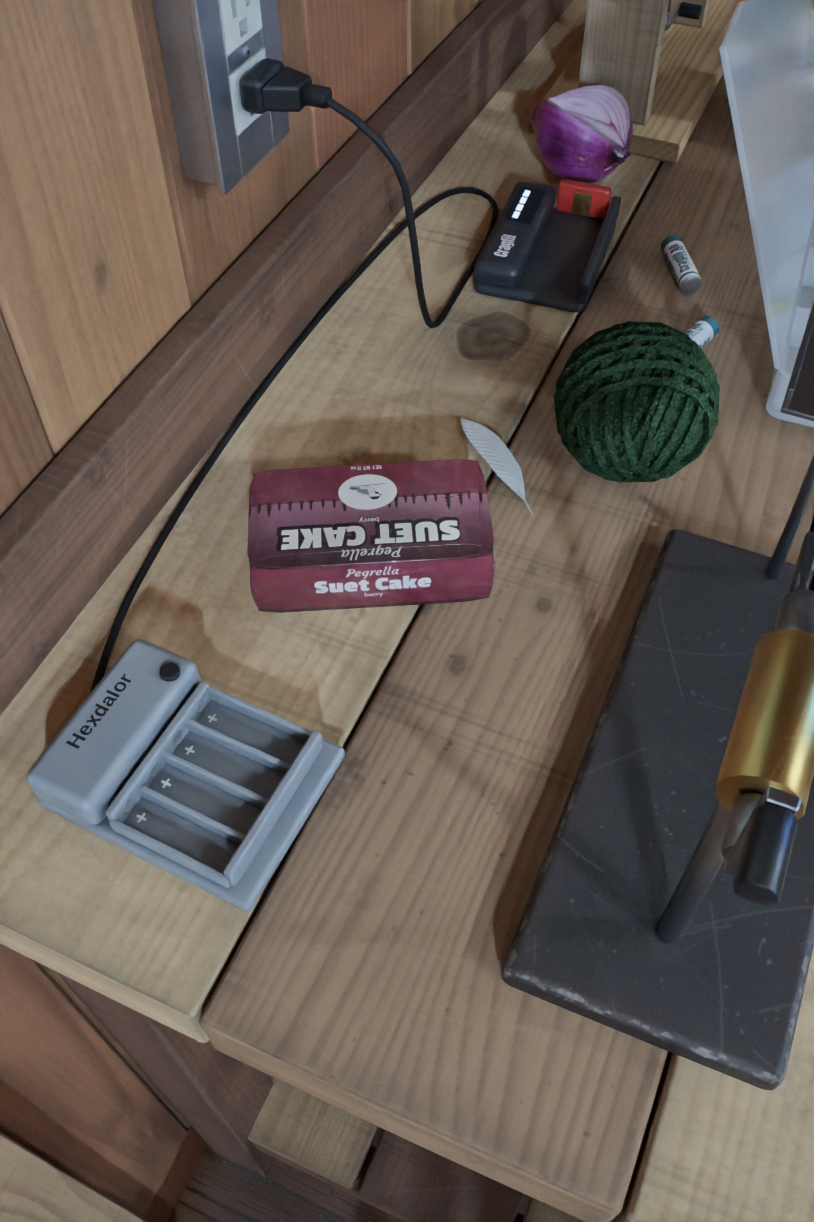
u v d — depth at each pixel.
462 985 0.403
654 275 0.688
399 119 0.683
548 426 0.597
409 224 0.530
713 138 0.801
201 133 0.489
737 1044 0.371
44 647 0.494
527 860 0.434
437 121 0.745
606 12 0.729
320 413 0.606
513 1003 0.398
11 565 0.450
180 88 0.475
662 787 0.436
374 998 0.400
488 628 0.509
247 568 0.534
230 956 0.417
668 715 0.458
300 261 0.615
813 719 0.266
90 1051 0.748
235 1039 0.392
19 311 0.435
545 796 0.453
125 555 0.540
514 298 0.667
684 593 0.500
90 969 0.408
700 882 0.348
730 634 0.485
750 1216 0.350
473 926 0.417
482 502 0.513
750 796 0.258
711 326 0.633
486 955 0.410
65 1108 0.738
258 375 0.613
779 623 0.296
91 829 0.438
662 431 0.510
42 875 0.431
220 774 0.451
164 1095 0.935
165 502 0.559
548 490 0.566
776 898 0.213
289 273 0.607
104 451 0.490
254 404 0.608
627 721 0.457
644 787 0.437
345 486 0.519
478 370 0.628
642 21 0.723
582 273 0.675
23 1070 0.657
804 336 0.397
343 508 0.510
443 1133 0.370
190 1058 0.723
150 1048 0.708
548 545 0.542
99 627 0.511
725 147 0.793
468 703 0.483
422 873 0.431
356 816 0.448
